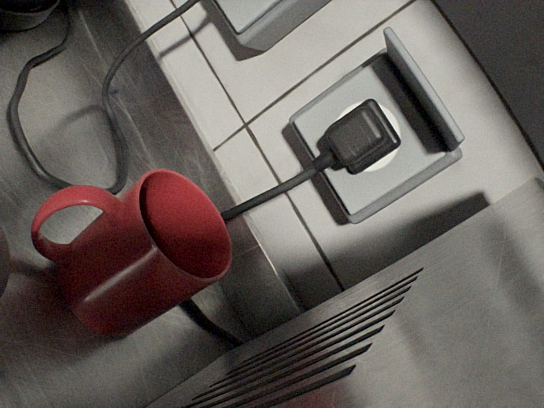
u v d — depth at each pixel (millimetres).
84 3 514
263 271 450
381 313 183
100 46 507
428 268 219
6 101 362
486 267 146
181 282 291
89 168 409
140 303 303
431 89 289
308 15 413
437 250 259
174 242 367
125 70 494
